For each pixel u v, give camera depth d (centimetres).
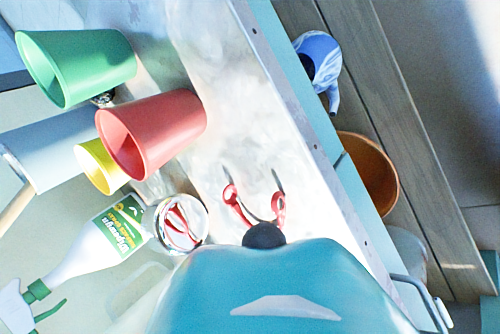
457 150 83.8
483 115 75.8
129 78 33.1
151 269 62.9
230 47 23.0
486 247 93.7
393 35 78.8
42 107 56.1
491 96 72.8
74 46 26.5
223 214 38.4
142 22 28.2
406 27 76.1
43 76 29.9
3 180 49.6
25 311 41.5
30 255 49.6
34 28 226.5
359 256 26.3
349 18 66.2
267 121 24.7
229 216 37.7
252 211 33.6
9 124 52.0
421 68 78.7
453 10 68.9
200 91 28.2
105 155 32.3
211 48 24.3
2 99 52.2
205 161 34.3
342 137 83.4
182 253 36.3
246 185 31.6
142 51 30.7
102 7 31.0
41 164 38.3
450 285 87.3
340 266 6.0
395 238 90.9
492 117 74.9
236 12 21.4
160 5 25.4
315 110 33.8
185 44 26.0
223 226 40.3
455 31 70.6
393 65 65.6
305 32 74.4
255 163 28.7
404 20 75.6
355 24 66.1
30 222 50.6
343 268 5.9
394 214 86.4
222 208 37.7
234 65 23.7
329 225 26.7
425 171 73.7
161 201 36.7
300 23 74.0
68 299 51.7
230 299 5.1
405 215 84.2
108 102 38.9
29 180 37.6
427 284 92.5
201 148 33.4
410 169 75.9
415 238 86.2
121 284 58.1
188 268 6.3
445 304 95.8
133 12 28.2
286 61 31.9
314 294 5.2
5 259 47.4
